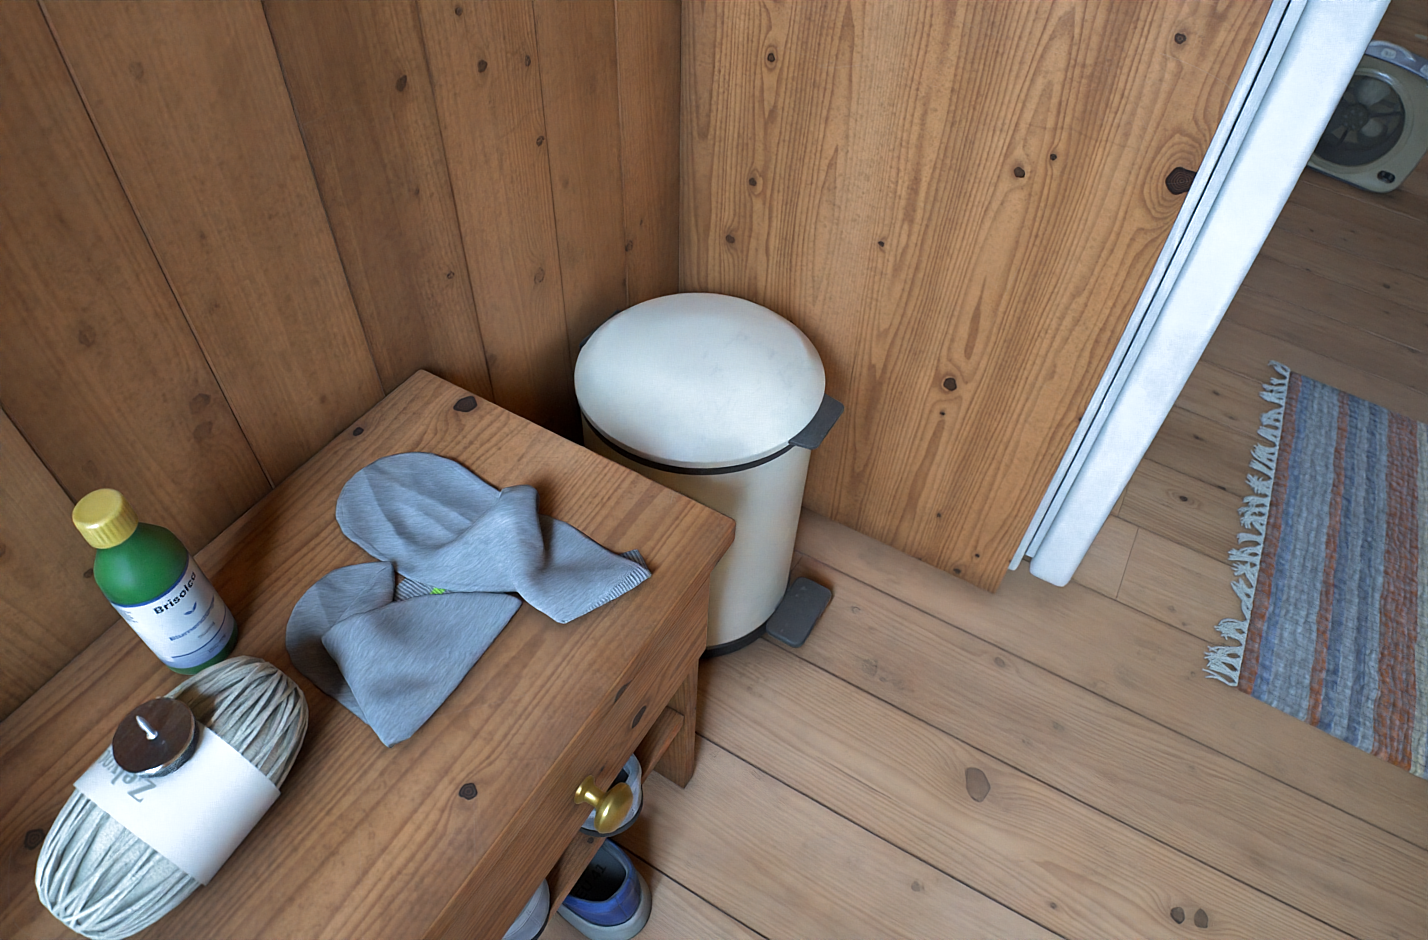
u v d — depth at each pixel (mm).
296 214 531
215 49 438
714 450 769
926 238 827
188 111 440
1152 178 676
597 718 505
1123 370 835
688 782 932
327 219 554
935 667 1031
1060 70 661
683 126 894
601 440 810
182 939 403
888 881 862
